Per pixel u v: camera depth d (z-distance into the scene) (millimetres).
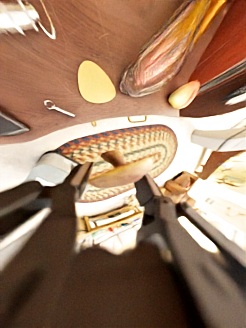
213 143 1202
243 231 2234
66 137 666
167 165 1618
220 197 2929
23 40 117
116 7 139
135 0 146
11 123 126
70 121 191
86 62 137
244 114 2413
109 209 1626
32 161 600
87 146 793
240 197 2932
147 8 154
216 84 363
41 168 425
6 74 120
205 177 2695
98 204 1362
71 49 130
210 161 2346
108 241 1798
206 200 2874
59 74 132
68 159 723
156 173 1575
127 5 144
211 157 2279
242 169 3559
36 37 119
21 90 126
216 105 483
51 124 170
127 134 903
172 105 267
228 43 234
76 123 202
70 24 126
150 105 254
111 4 137
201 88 337
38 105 138
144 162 53
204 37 218
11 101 128
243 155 3374
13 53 117
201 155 2870
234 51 230
